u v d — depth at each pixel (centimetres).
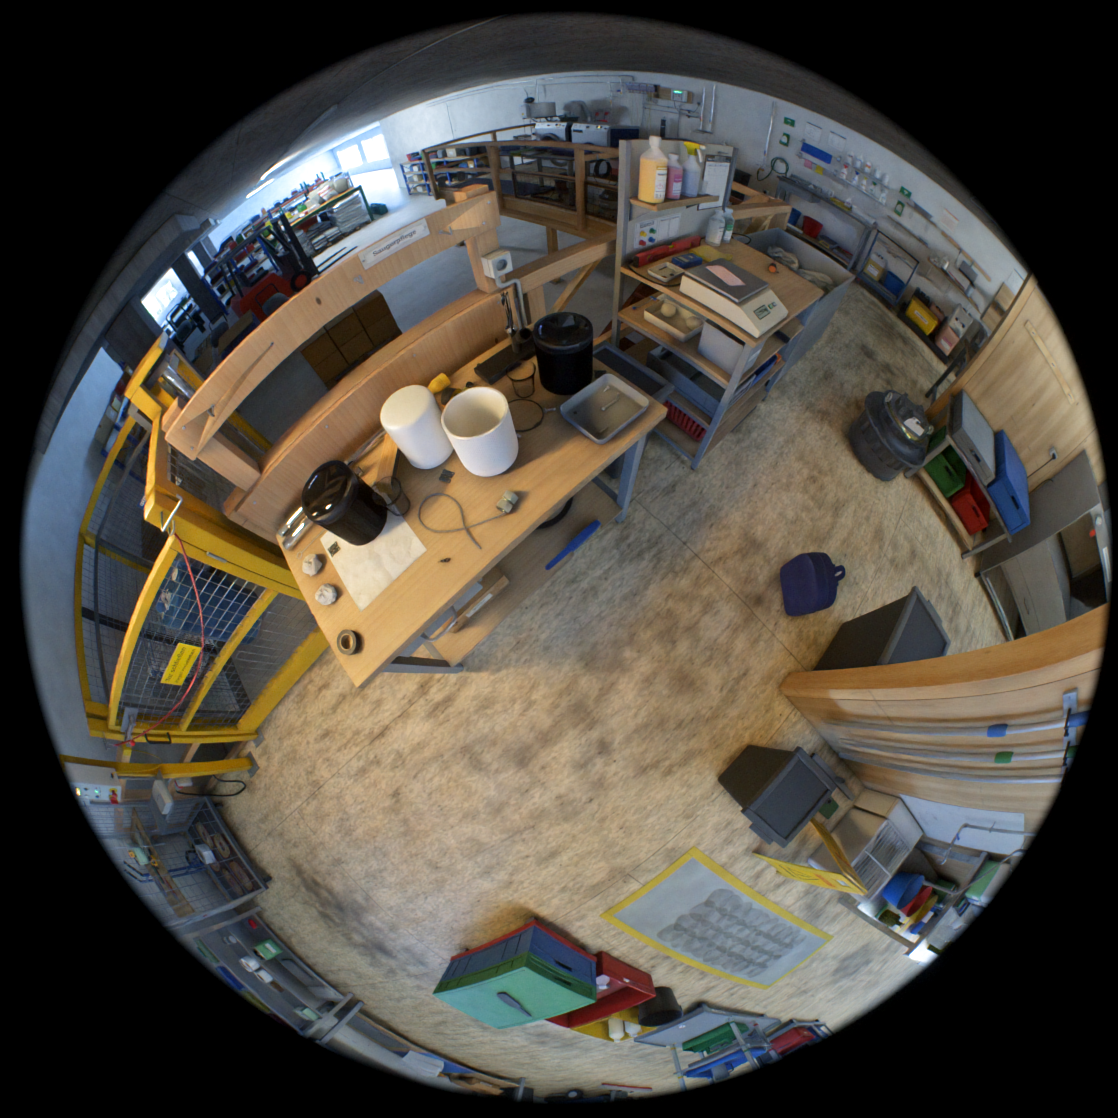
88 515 58.9
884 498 169.8
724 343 109.0
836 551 162.2
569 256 98.6
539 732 146.1
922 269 171.2
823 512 168.8
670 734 143.1
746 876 116.9
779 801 93.4
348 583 84.7
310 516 69.6
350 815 133.5
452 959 94.7
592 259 105.8
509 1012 60.3
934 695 55.9
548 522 150.4
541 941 94.8
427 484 91.5
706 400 139.2
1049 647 17.6
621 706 147.9
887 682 76.3
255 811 129.1
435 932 111.5
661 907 115.3
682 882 119.5
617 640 156.2
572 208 278.7
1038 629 84.6
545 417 95.7
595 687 150.8
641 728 144.7
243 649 160.0
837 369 201.0
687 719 144.5
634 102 212.0
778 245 159.5
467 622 143.1
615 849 128.0
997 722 33.1
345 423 89.9
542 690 151.4
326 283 53.9
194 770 91.1
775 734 139.0
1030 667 22.4
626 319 131.4
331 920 107.2
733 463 178.7
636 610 159.5
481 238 73.6
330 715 149.4
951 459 156.7
